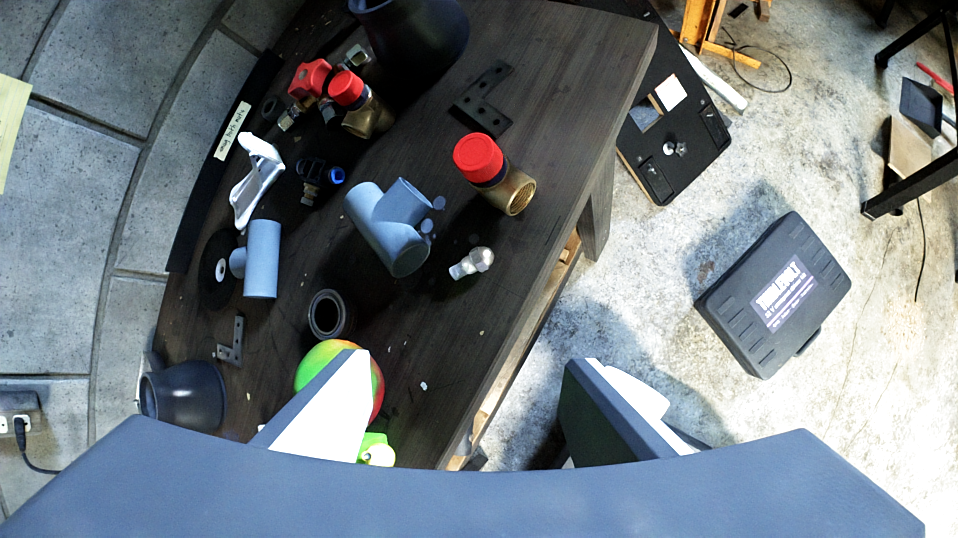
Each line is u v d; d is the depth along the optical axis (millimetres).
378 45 267
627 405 66
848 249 751
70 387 304
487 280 261
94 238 307
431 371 265
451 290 269
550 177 257
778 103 872
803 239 722
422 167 294
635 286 964
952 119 582
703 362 870
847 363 710
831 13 802
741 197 891
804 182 824
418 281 279
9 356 203
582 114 256
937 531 416
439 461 253
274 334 327
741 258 834
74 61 195
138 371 426
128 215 347
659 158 893
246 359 339
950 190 592
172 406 278
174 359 403
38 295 241
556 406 985
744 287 765
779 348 711
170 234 422
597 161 249
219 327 365
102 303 344
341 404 68
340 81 253
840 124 786
